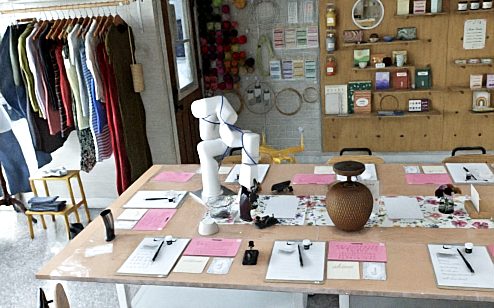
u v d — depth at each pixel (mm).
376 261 2009
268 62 5082
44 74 3778
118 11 3987
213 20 5048
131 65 3756
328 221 2378
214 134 2632
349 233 2252
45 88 3784
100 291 3310
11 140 4426
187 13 4786
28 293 3354
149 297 2743
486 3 4326
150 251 2221
